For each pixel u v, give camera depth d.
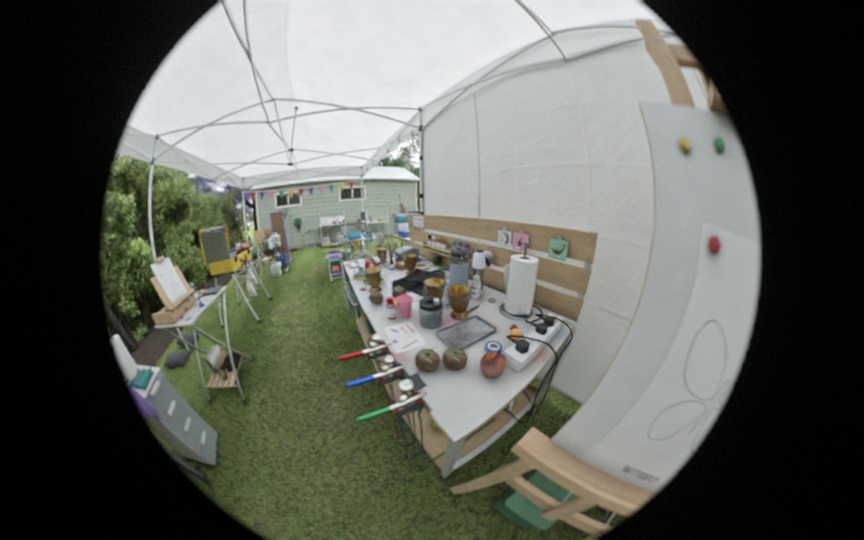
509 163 0.951
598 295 0.626
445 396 0.356
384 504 0.270
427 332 0.612
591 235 0.496
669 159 0.074
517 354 0.421
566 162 0.665
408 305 0.680
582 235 0.527
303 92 1.398
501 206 1.071
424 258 1.545
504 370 0.385
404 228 2.980
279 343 1.301
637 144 0.338
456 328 0.627
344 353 1.362
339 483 0.336
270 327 1.512
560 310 0.632
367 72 1.062
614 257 0.549
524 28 0.411
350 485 0.338
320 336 1.514
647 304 0.118
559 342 0.484
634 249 0.460
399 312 0.742
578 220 0.683
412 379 0.406
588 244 0.511
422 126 1.624
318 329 1.645
